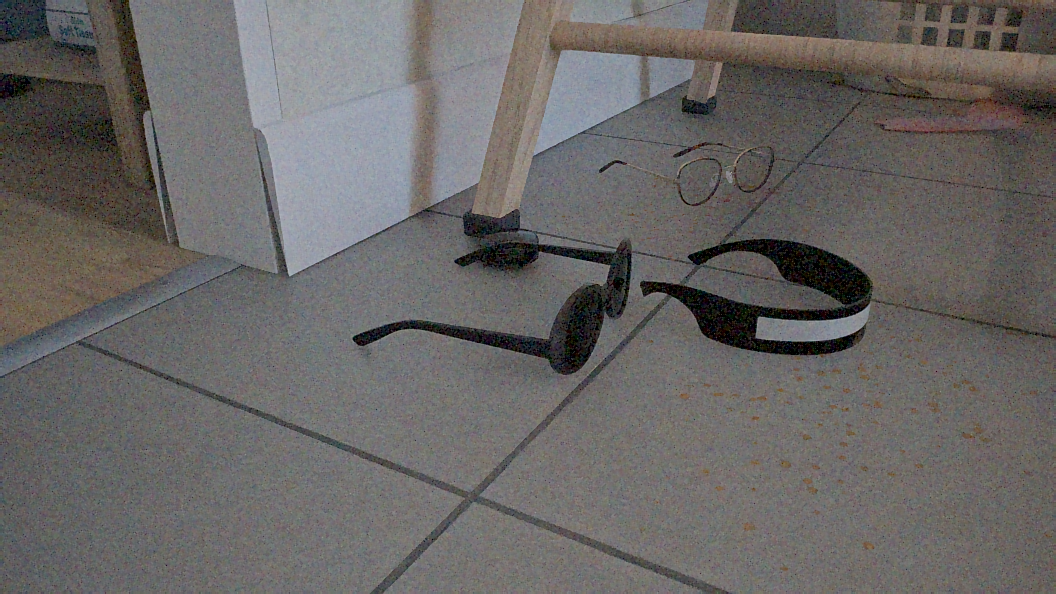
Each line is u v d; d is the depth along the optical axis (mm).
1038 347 533
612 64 1077
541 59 651
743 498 404
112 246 720
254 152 615
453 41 793
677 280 636
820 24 1617
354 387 503
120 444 453
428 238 724
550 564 366
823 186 838
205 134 636
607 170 897
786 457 433
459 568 365
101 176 911
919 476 417
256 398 494
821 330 520
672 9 1229
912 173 874
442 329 510
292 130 624
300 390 501
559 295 616
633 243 706
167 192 708
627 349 540
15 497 412
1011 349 532
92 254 704
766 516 392
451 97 787
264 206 634
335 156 667
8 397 498
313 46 639
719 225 742
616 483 417
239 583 358
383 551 375
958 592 346
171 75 630
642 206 790
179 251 707
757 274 644
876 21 1183
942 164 902
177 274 653
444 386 503
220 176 647
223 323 583
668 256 677
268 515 398
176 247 715
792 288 620
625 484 416
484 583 357
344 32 665
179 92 633
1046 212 762
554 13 638
